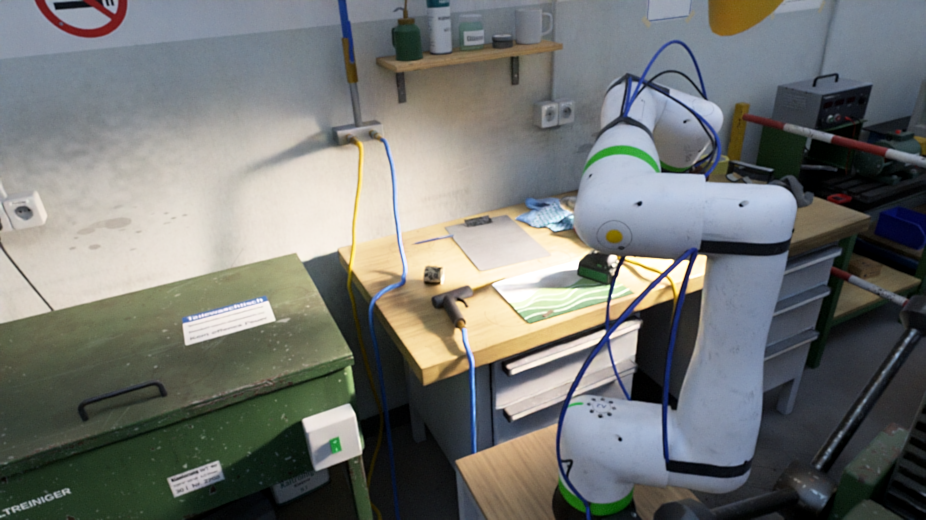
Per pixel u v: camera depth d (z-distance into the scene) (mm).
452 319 1459
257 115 1660
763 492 2011
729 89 2423
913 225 2896
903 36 2780
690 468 941
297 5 1592
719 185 819
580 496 1004
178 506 1257
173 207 1660
